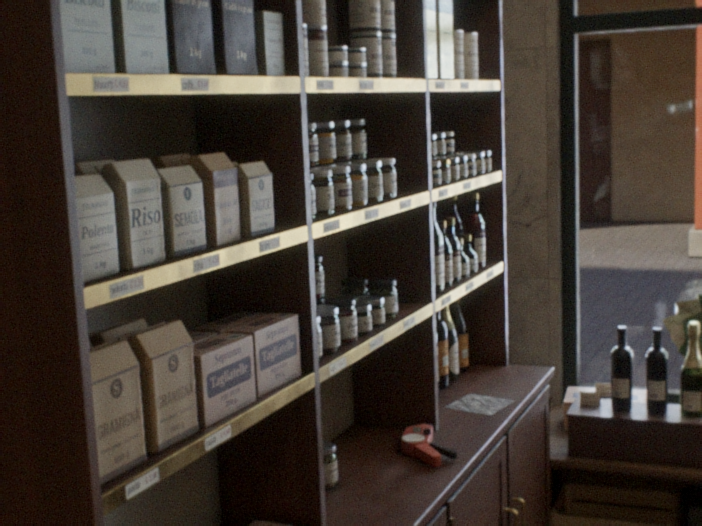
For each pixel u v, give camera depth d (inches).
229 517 88.80
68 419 56.44
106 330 65.41
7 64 54.21
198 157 69.36
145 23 61.77
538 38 157.00
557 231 160.63
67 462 56.98
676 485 158.67
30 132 54.30
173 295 81.52
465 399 123.11
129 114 75.57
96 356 59.52
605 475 163.16
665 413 138.11
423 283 109.50
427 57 105.98
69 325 55.32
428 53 108.61
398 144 108.12
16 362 57.36
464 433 110.62
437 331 126.39
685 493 150.33
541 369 135.32
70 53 55.41
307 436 84.16
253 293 84.10
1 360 57.81
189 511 84.48
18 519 59.28
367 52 95.40
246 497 87.70
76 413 56.12
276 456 85.74
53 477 57.60
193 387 67.71
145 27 61.78
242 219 74.71
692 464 134.58
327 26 106.65
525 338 165.64
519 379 130.96
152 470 62.18
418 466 101.17
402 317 102.81
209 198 69.53
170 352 65.22
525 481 125.47
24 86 53.98
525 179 161.40
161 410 64.56
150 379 63.60
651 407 137.85
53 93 53.25
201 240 68.27
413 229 108.97
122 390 60.64
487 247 136.19
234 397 72.72
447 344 127.73
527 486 126.50
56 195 54.26
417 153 107.40
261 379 76.65
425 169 107.32
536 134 159.52
